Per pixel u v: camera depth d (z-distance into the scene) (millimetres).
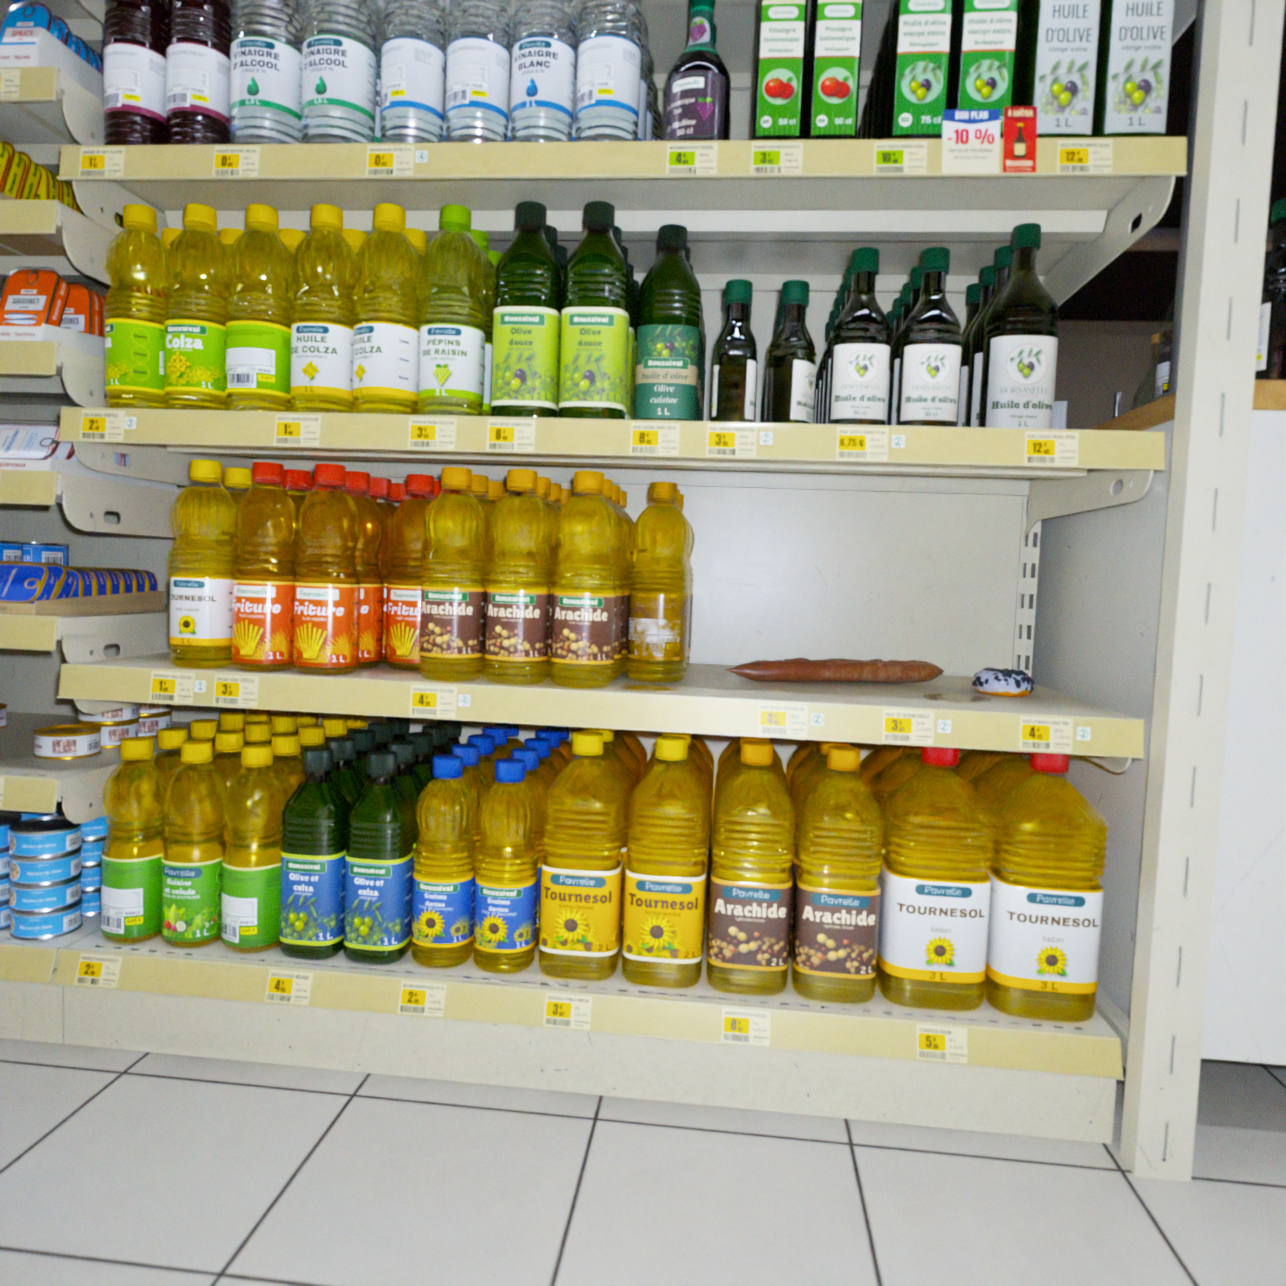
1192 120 1180
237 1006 1219
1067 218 1241
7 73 1167
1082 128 1074
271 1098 1141
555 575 1184
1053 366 1175
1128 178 1137
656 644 1265
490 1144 1067
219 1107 1118
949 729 1091
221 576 1229
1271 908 1107
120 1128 1070
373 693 1165
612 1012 1153
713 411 1143
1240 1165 1082
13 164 1255
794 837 1190
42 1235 897
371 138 1202
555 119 1145
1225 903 1112
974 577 1544
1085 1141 1118
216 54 1190
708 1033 1137
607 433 1117
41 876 1259
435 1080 1196
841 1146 1089
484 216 1320
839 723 1108
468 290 1173
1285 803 1098
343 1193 974
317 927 1225
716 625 1593
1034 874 1130
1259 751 1098
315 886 1221
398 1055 1200
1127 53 1062
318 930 1225
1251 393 994
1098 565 1370
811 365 1135
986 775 1293
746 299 1136
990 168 1051
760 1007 1143
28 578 1246
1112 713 1139
